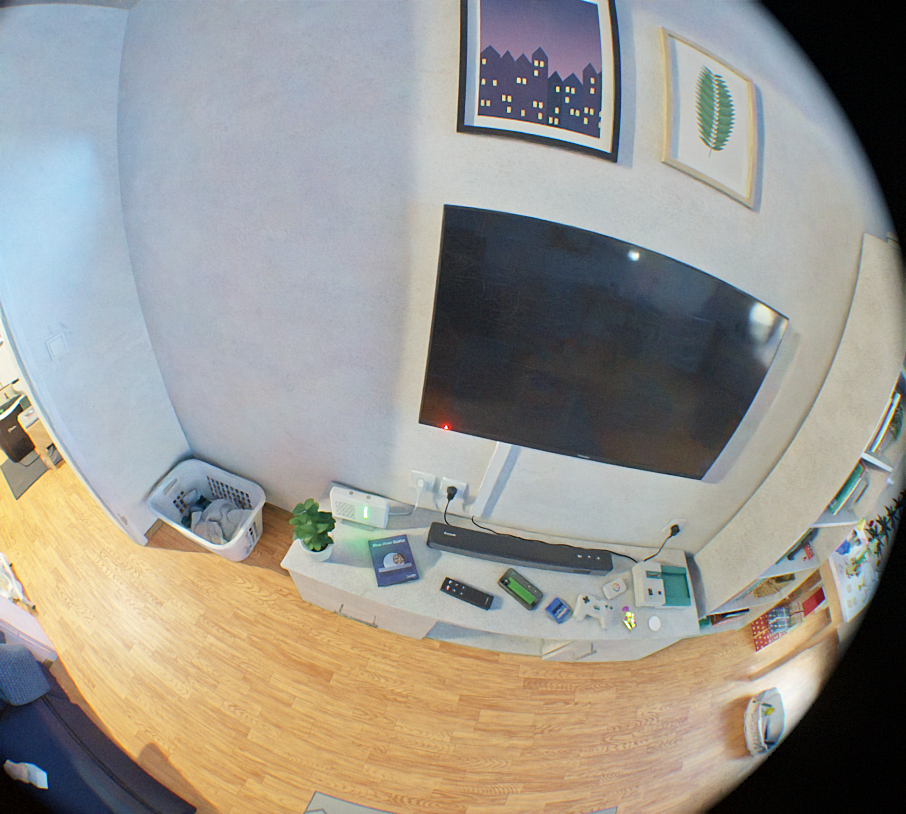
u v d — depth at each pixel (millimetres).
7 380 1437
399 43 421
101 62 443
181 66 525
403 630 957
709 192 346
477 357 697
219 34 454
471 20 343
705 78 191
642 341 533
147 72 541
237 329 981
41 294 657
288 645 981
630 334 538
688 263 450
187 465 1465
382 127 545
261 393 1102
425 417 834
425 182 588
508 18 315
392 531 1028
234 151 659
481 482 977
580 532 956
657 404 581
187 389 1276
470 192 570
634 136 372
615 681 706
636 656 695
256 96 560
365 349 860
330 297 811
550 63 351
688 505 731
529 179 513
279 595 1172
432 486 1047
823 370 292
